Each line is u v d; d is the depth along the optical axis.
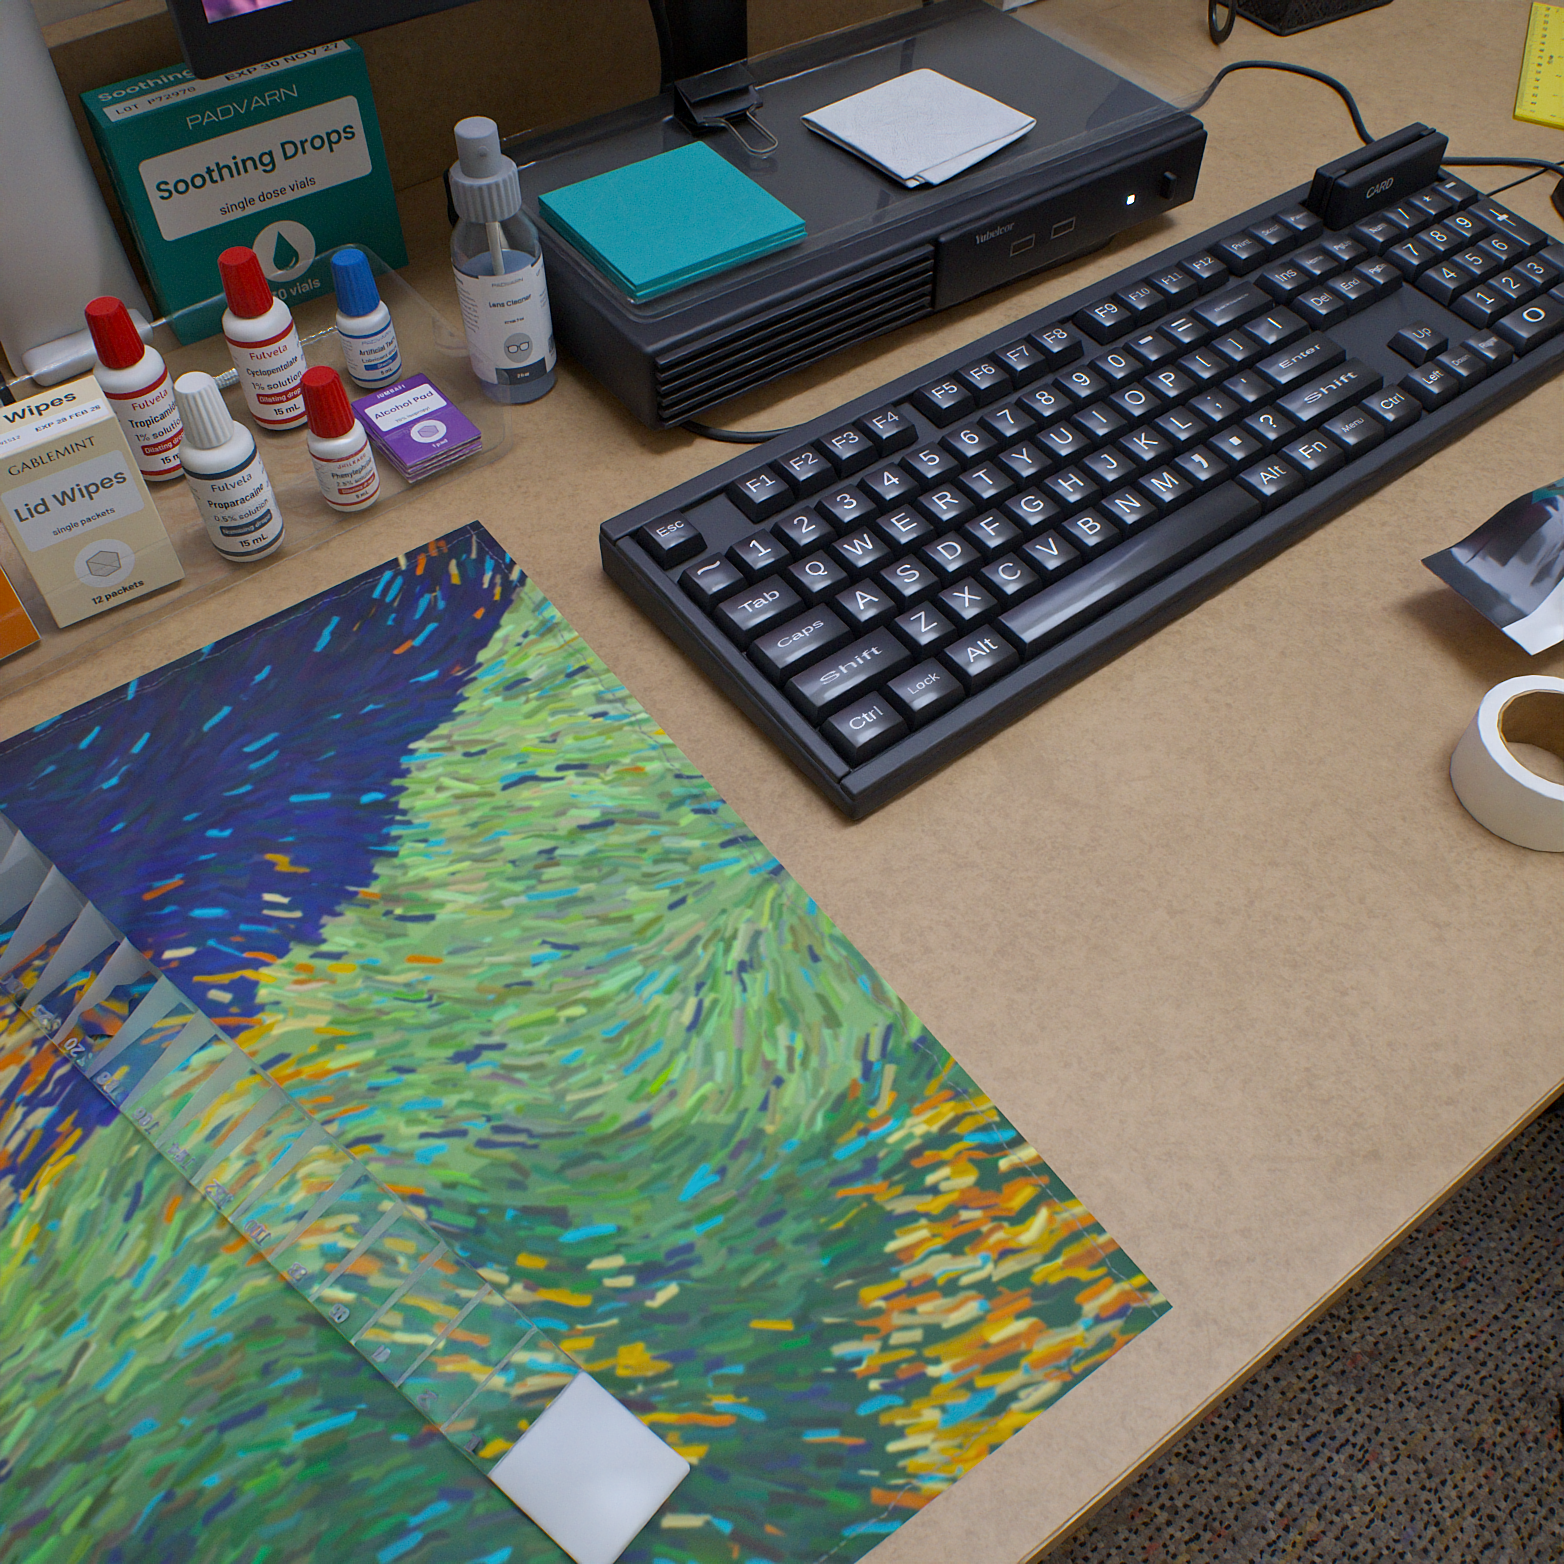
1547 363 0.577
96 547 0.483
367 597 0.510
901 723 0.450
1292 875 0.440
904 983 0.417
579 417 0.573
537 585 0.515
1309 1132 0.389
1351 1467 1.152
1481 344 0.571
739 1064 0.400
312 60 0.556
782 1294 0.361
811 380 0.588
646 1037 0.405
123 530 0.485
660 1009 0.411
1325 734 0.474
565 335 0.572
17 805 0.454
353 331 0.556
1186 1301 0.361
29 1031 0.405
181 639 0.499
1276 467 0.523
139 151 0.538
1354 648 0.498
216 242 0.580
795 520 0.496
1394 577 0.520
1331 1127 0.390
